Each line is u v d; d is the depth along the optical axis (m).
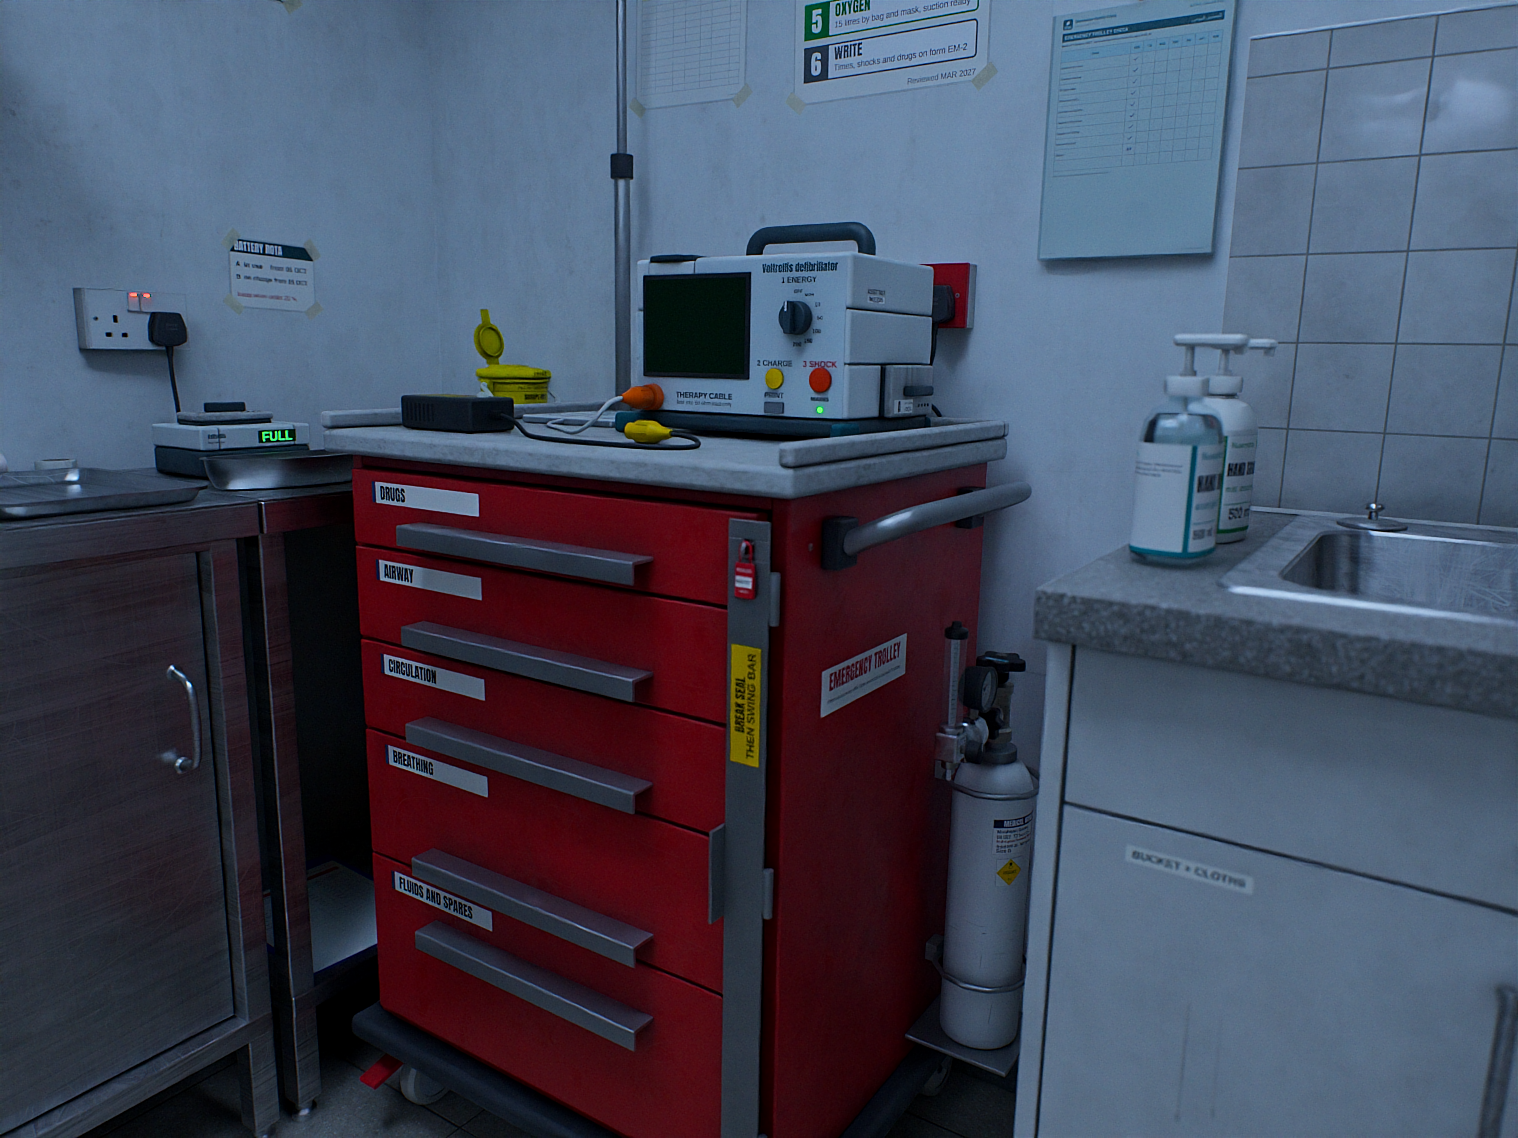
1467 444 1.174
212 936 1.395
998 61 1.401
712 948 1.124
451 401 1.304
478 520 1.225
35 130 1.461
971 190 1.447
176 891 1.347
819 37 1.535
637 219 1.763
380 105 1.900
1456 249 1.153
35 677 1.181
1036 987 0.927
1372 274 1.199
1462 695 0.685
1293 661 0.738
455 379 2.060
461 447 1.208
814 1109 1.215
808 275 1.208
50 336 1.506
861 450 1.077
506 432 1.335
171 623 1.301
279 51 1.734
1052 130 1.361
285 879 1.446
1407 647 0.698
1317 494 1.262
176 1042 1.371
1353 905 0.777
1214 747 0.814
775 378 1.247
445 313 2.048
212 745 1.368
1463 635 0.711
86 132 1.513
